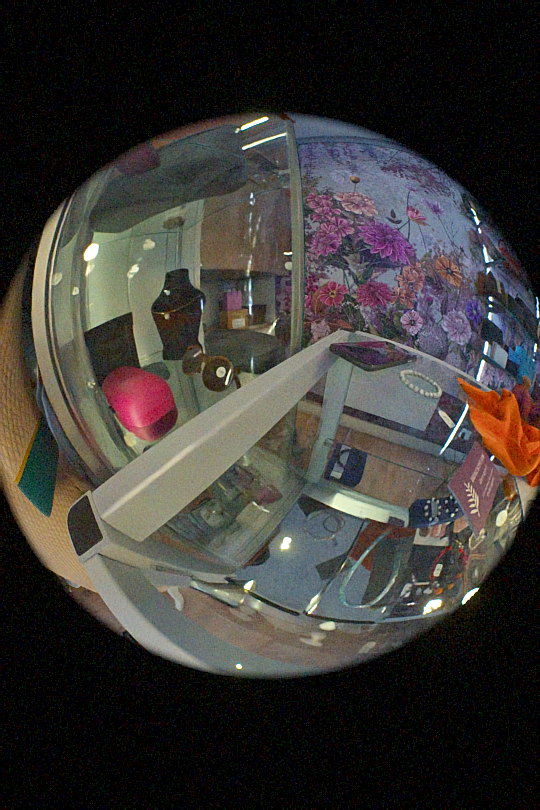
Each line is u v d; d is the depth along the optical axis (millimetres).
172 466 84
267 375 165
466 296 427
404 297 753
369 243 681
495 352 292
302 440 1307
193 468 98
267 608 338
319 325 1164
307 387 217
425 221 306
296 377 181
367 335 327
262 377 162
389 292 797
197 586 74
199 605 298
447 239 278
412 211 314
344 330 347
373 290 850
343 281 923
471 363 595
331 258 874
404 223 433
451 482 55
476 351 532
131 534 58
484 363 501
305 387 211
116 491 59
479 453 60
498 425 61
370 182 303
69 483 89
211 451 109
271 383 153
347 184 414
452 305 547
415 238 461
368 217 554
